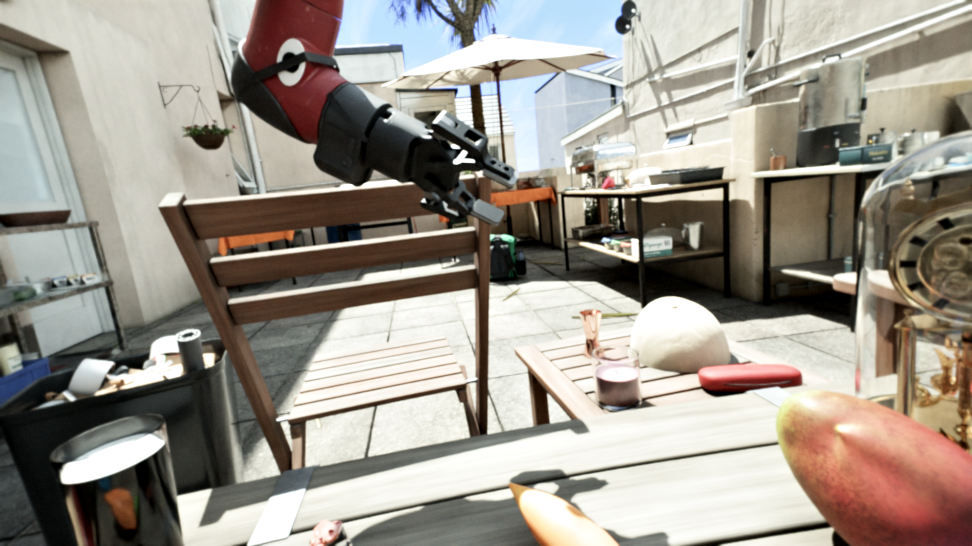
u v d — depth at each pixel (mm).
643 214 3836
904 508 313
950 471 311
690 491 444
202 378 1070
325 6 497
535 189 5245
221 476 1130
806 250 2695
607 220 5244
